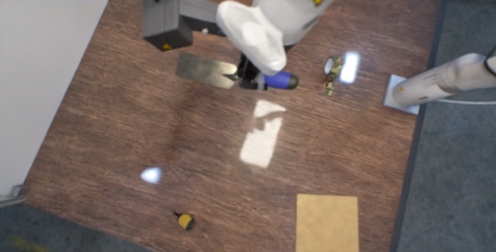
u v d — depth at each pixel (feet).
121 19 2.215
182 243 1.893
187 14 0.611
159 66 2.140
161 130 2.043
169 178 1.977
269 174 1.985
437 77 1.563
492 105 5.014
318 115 2.069
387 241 1.900
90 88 2.104
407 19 2.224
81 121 2.054
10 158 1.792
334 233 1.898
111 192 1.957
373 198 1.955
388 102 2.035
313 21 0.594
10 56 1.569
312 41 2.184
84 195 1.952
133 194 1.955
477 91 5.064
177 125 2.051
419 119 2.076
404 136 2.041
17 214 4.623
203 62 1.327
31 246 4.528
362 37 2.192
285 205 1.944
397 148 2.024
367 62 2.152
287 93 2.101
